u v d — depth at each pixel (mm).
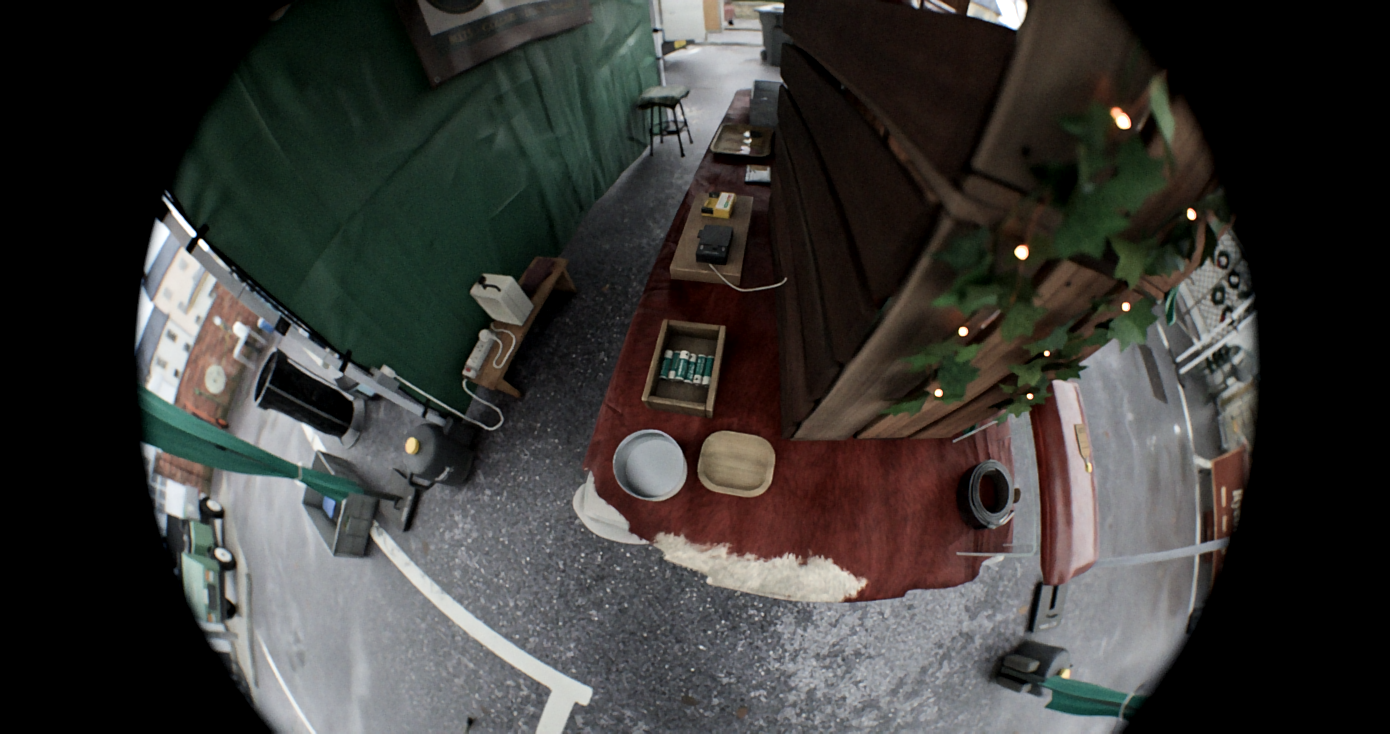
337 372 1152
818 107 221
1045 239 80
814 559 372
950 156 82
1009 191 83
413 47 423
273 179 241
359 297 662
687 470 444
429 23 389
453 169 858
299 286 436
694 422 475
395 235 735
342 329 617
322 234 466
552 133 1278
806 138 284
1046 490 209
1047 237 78
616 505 425
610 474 444
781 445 451
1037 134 55
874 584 357
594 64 1295
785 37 3264
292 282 408
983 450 409
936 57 63
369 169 540
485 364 1197
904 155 454
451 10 417
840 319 219
